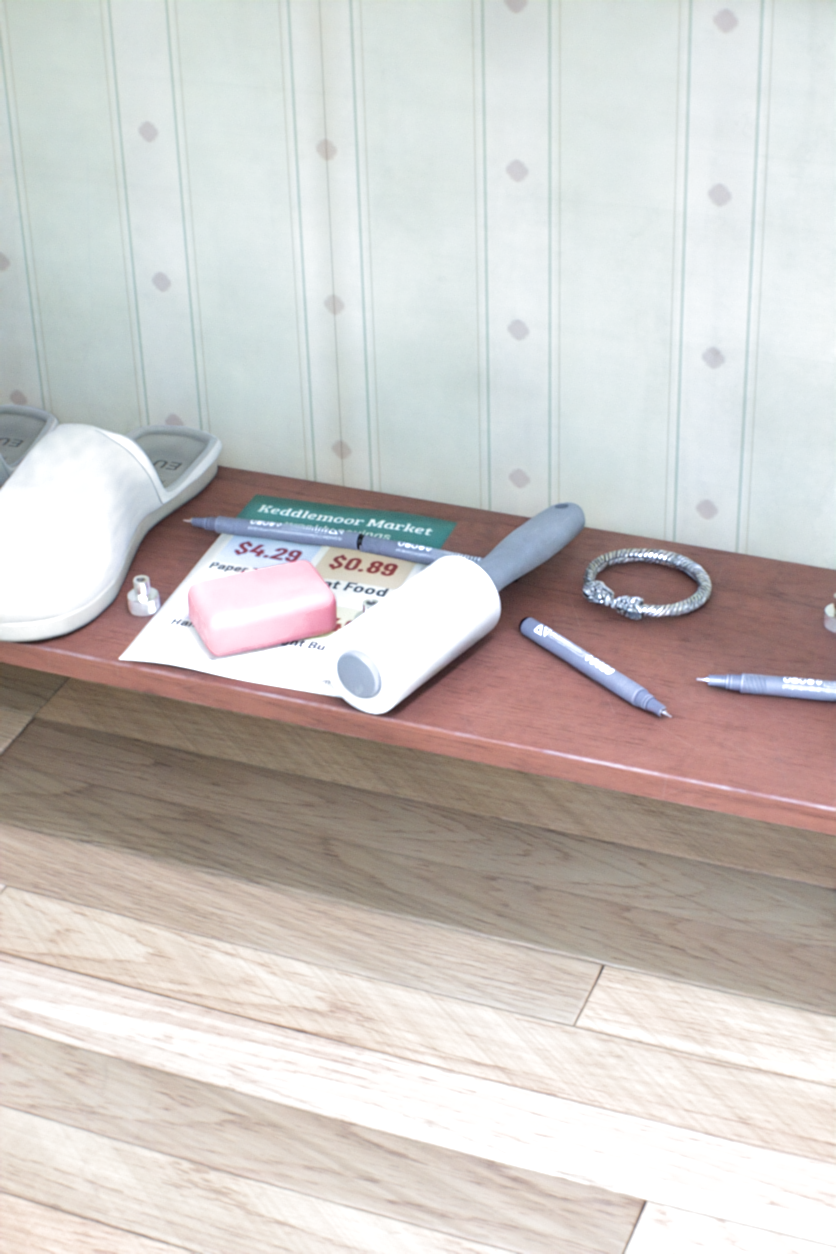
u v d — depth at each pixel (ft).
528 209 4.425
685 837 4.545
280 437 4.952
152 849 4.544
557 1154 3.775
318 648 4.162
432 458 4.829
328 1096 3.910
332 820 4.624
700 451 4.571
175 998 4.147
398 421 4.812
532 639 4.160
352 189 4.550
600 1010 4.094
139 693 5.050
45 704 5.019
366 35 4.352
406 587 4.036
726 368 4.448
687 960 4.211
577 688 4.032
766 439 4.499
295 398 4.881
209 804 4.681
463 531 4.543
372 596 4.321
